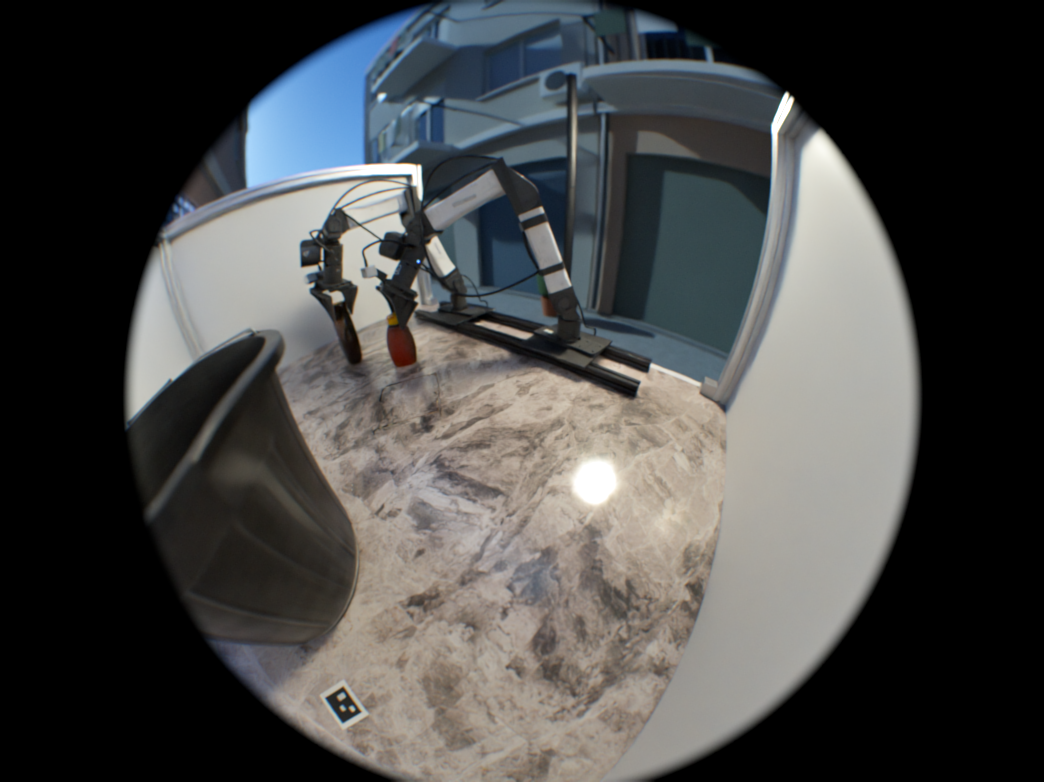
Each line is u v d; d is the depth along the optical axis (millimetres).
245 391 80
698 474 336
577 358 568
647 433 419
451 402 492
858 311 73
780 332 254
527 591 222
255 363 100
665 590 205
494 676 143
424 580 225
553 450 393
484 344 711
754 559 142
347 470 342
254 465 91
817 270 140
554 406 483
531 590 223
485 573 239
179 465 98
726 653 88
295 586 105
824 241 113
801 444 145
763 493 186
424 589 216
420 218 423
